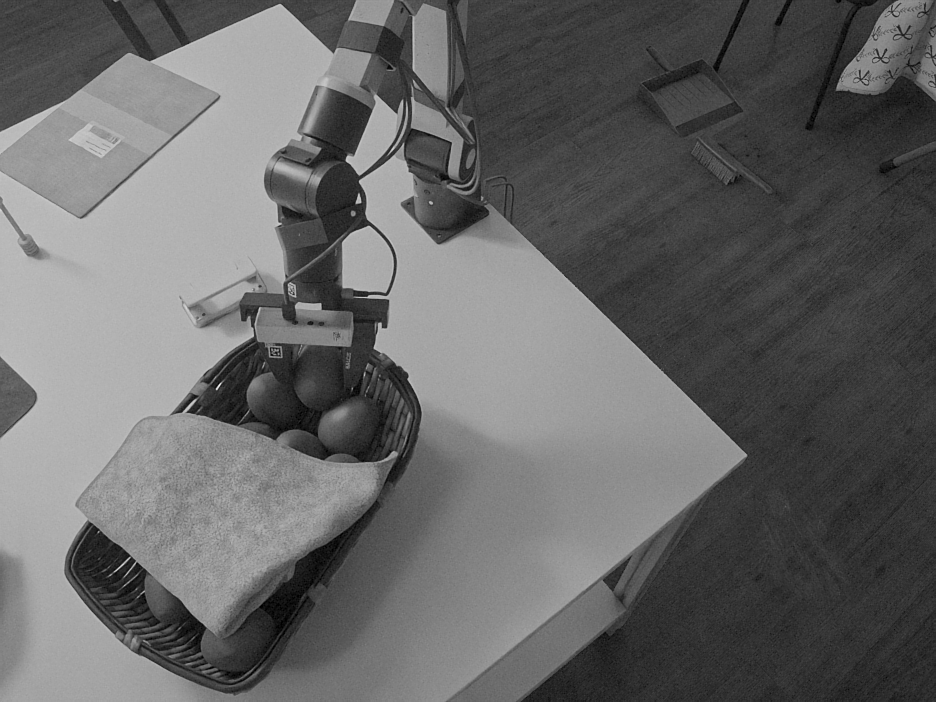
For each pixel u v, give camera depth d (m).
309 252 0.771
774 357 1.968
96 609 0.733
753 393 1.913
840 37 2.143
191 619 0.810
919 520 1.740
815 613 1.632
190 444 0.786
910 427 1.866
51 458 0.922
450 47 0.824
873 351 1.980
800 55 2.602
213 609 0.706
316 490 0.796
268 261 1.081
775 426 1.866
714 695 1.545
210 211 1.129
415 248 1.094
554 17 2.689
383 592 0.844
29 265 1.076
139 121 1.223
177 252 1.089
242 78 1.283
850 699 1.538
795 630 1.613
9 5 2.745
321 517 0.760
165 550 0.756
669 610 1.637
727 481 1.791
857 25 2.701
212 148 1.197
